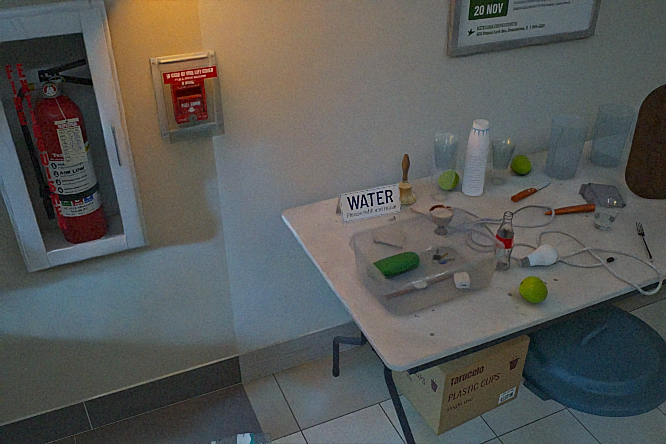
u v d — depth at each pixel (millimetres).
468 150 2001
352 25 1827
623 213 1971
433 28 1944
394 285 1664
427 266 1736
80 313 1928
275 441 2127
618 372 2276
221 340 2218
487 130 1958
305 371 2404
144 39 1606
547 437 2133
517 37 2082
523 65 2166
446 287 1656
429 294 1632
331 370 2408
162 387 2202
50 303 1868
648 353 2359
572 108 2368
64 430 2117
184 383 2235
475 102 2159
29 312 1854
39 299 1846
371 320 1546
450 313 1567
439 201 2038
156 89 1673
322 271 1723
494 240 1832
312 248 1812
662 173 1992
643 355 2349
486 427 2172
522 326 1535
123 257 1894
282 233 2096
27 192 1613
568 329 2468
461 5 1932
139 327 2045
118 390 2130
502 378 2161
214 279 2074
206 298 2100
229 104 1792
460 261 1755
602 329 2418
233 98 1788
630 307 2714
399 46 1927
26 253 1694
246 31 1707
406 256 1700
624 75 2397
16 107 1504
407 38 1924
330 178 2066
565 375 2290
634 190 2039
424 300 1611
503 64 2128
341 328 2428
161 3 1580
